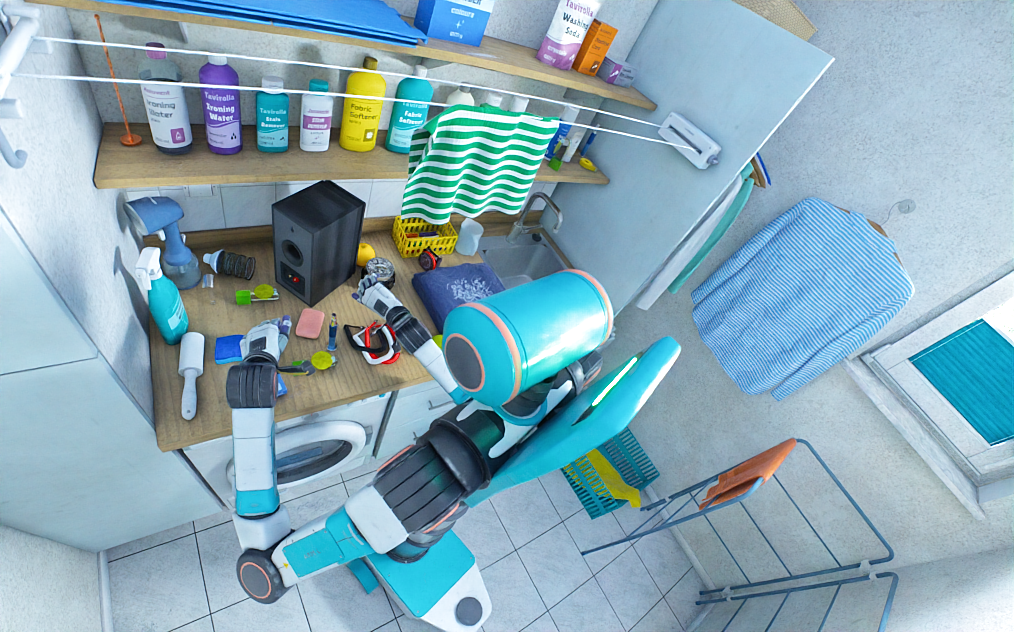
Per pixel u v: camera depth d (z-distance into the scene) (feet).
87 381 1.854
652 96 4.123
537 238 5.665
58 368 1.695
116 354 2.041
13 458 1.972
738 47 3.296
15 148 1.259
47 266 1.402
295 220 2.993
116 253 2.361
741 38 3.256
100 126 2.328
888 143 3.569
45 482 2.290
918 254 3.539
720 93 3.531
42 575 2.705
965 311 3.488
